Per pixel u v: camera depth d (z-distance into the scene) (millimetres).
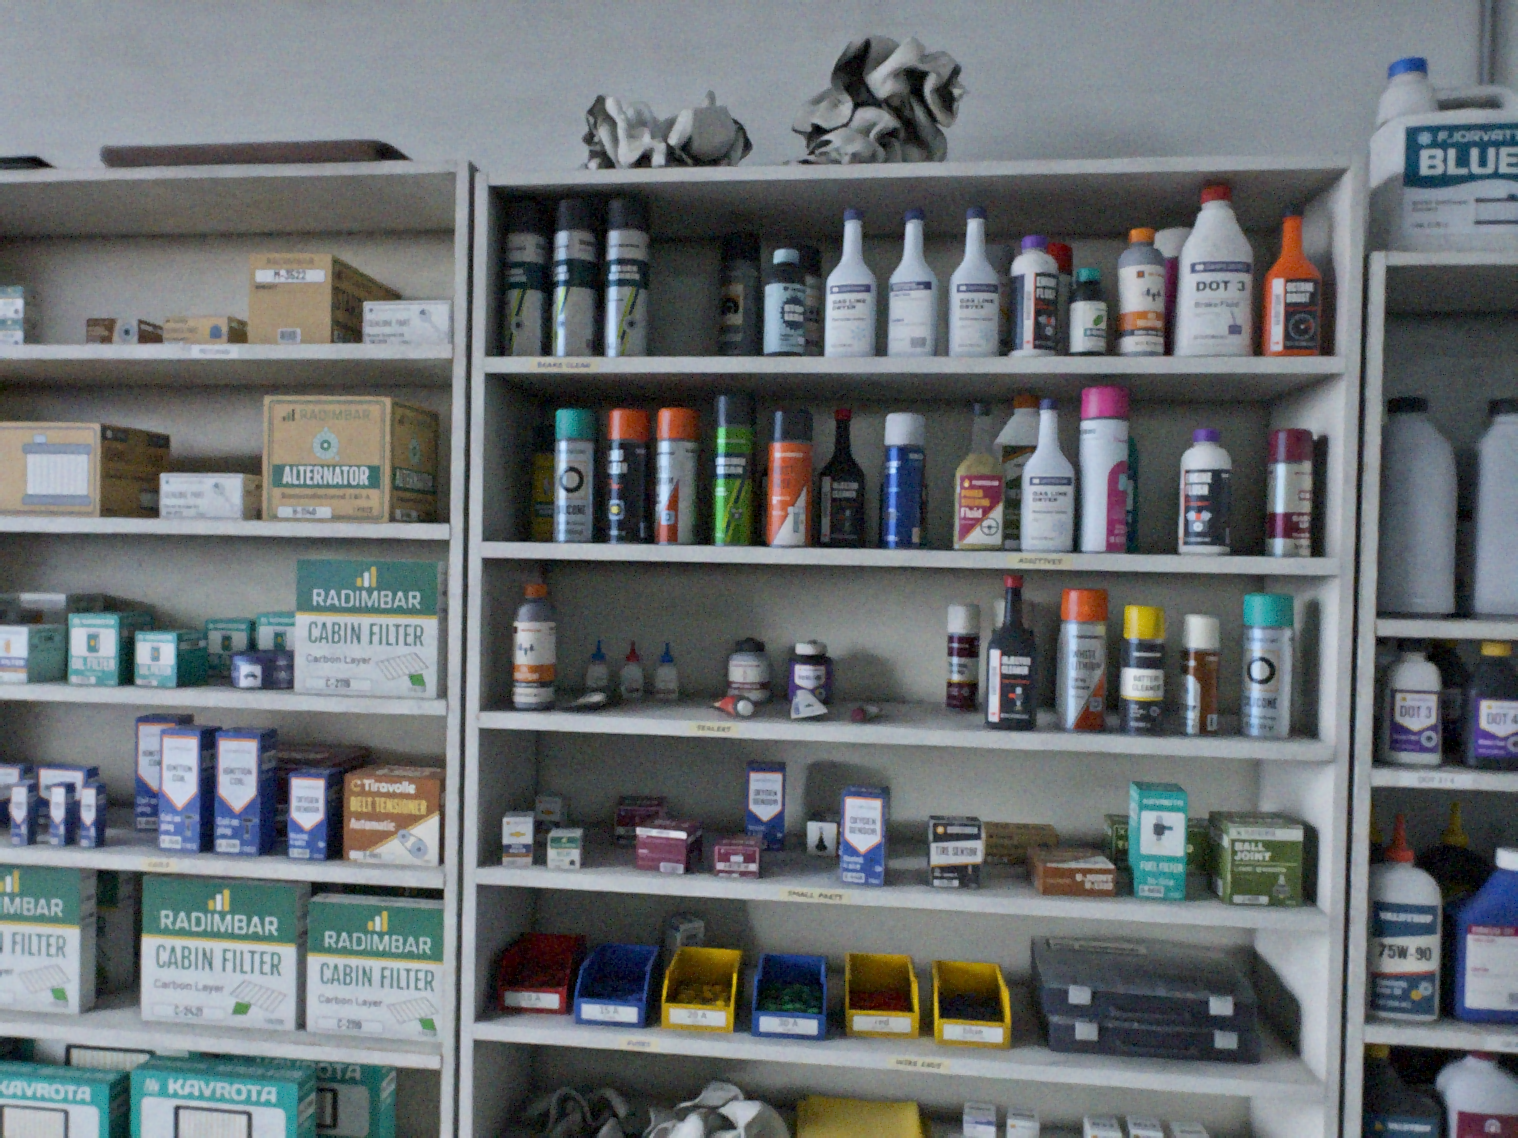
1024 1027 1669
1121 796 1815
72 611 1916
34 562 2040
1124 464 1557
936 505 1844
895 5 1849
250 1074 1755
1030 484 1566
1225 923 1513
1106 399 1549
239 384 1965
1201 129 1793
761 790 1767
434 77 1945
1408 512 1513
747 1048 1594
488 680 1676
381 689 1675
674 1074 1910
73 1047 1871
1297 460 1526
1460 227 1512
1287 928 1504
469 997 1646
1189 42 1794
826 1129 1729
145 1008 1747
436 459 1859
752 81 1878
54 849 1729
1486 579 1522
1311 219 1619
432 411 1838
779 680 1879
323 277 1685
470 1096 1647
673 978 1711
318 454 1699
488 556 1630
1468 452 1561
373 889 1880
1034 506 1564
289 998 1719
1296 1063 1566
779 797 1765
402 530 1645
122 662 1735
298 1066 1785
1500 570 1515
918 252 1591
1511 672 1490
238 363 1738
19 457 1762
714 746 1894
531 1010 1684
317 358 1659
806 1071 1882
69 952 1763
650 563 1903
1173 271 1664
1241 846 1533
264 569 1987
